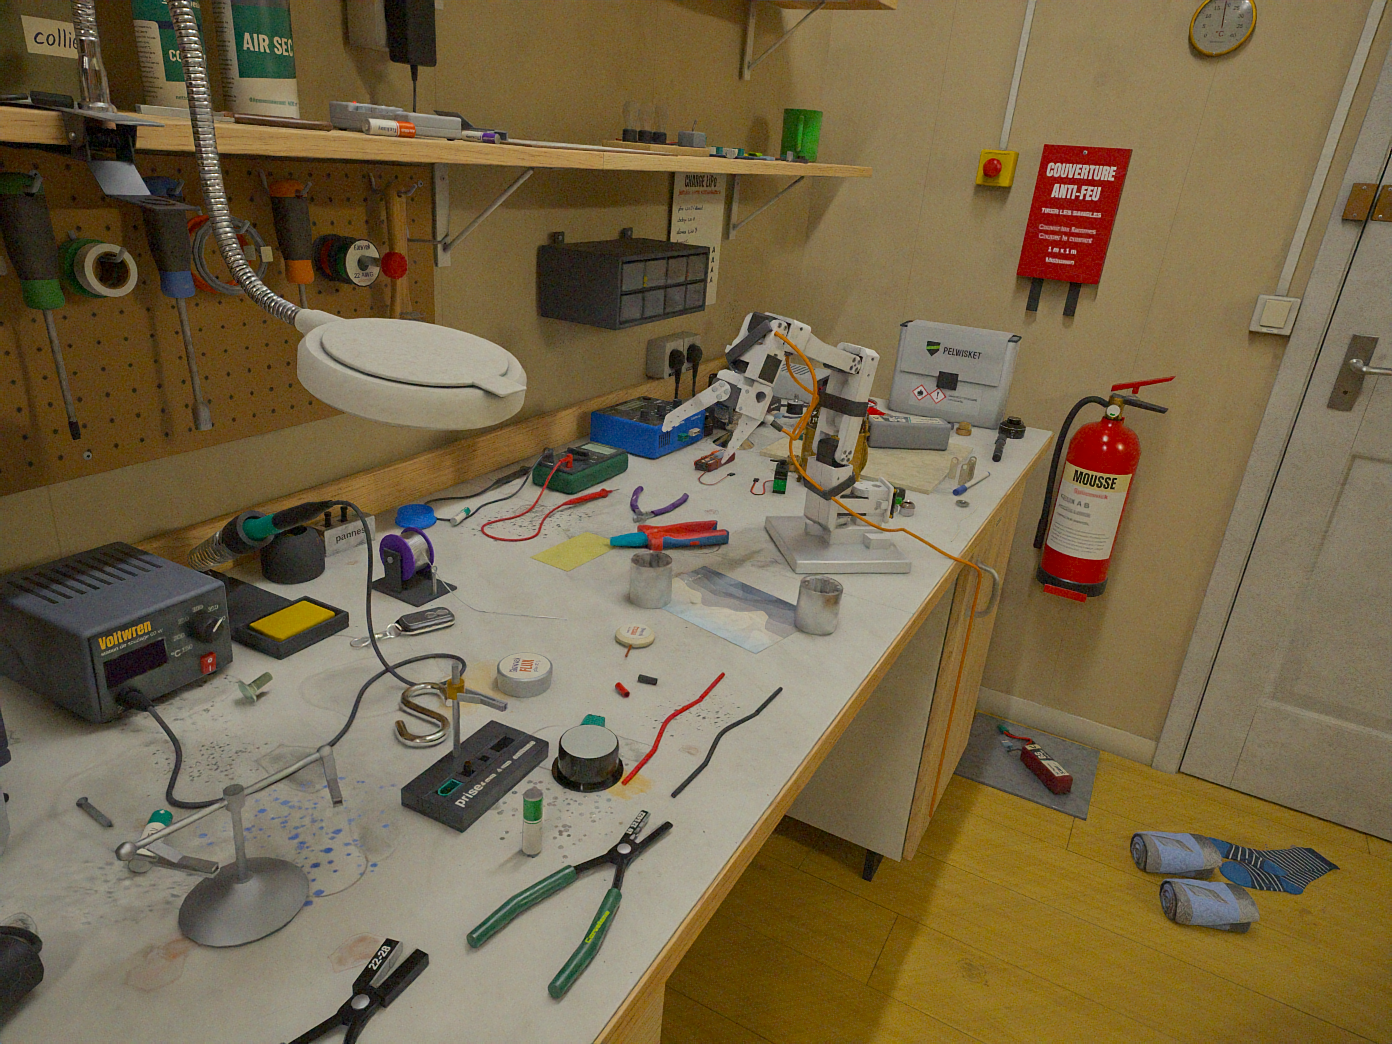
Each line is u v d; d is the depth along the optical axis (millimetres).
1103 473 2027
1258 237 1917
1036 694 2425
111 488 953
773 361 1029
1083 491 2058
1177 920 1831
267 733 794
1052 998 1660
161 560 873
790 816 1913
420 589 1048
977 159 2120
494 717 839
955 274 2214
